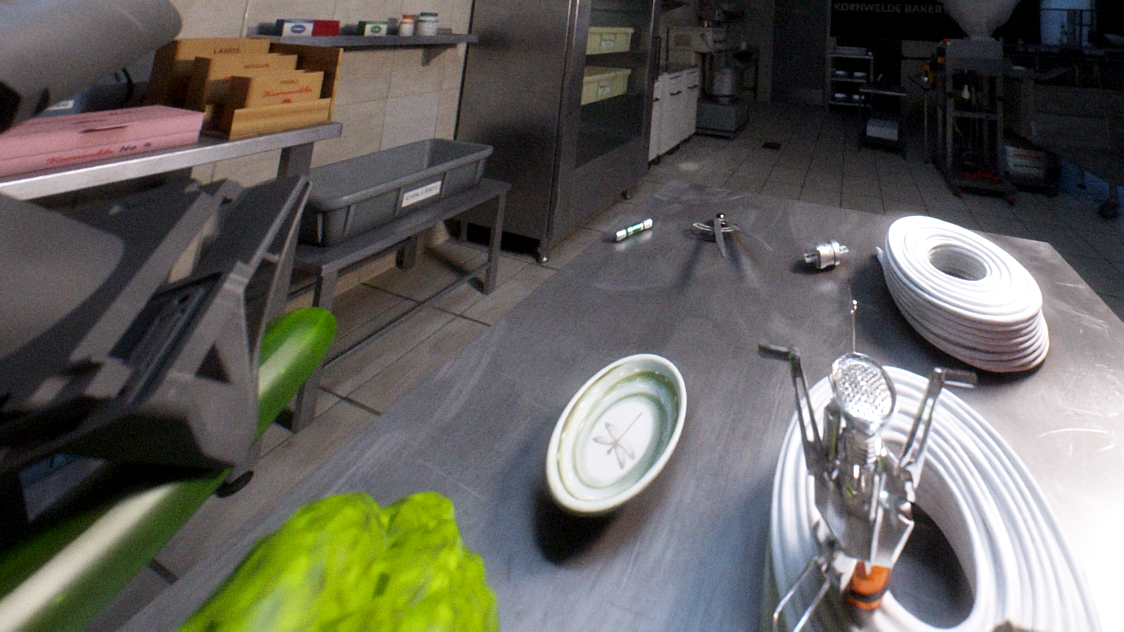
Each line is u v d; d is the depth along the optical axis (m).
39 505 0.612
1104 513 0.222
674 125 2.910
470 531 0.202
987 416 0.275
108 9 0.135
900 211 2.185
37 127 0.628
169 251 0.140
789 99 5.219
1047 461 0.248
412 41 1.426
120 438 0.116
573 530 0.204
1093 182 2.771
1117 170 2.202
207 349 0.132
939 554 0.201
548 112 1.611
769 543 0.182
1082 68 2.891
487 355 0.307
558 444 0.230
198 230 0.150
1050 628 0.147
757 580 0.188
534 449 0.241
